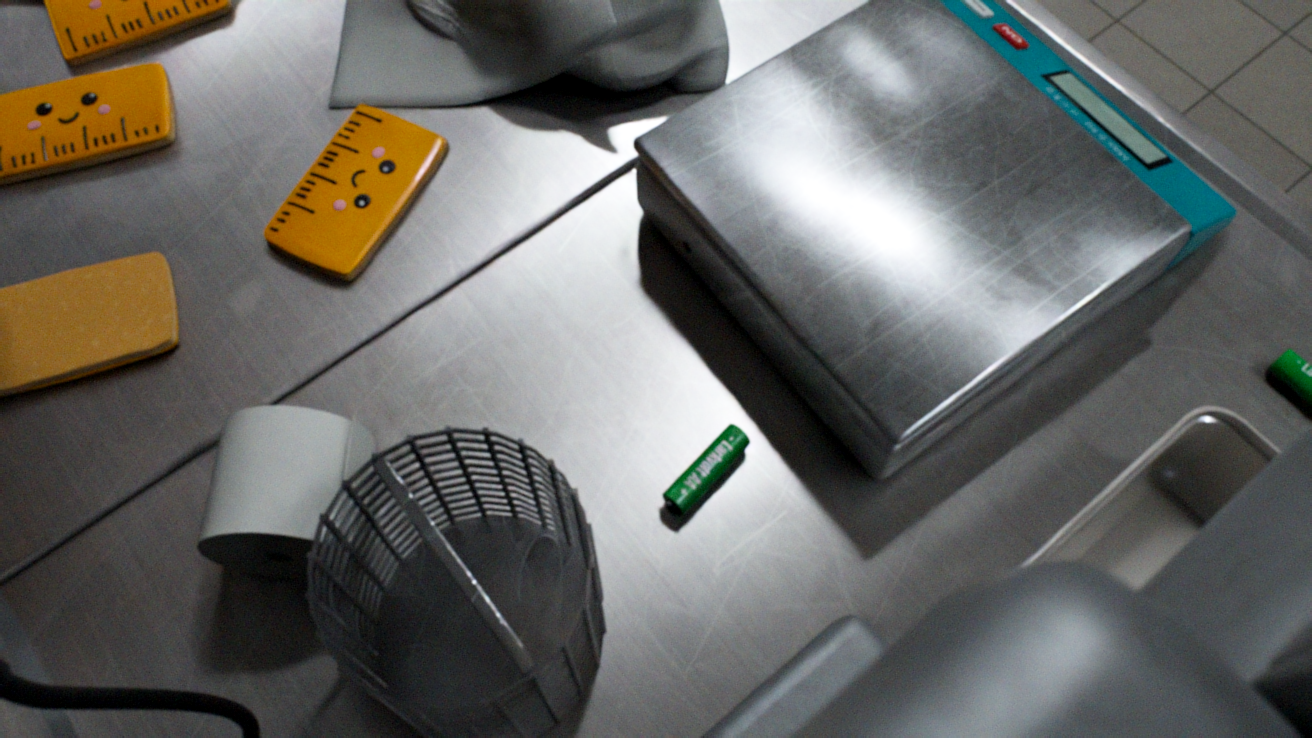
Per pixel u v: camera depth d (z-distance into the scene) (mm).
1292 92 1764
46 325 543
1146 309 554
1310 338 545
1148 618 158
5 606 489
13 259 573
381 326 554
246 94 622
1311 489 216
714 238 507
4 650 469
